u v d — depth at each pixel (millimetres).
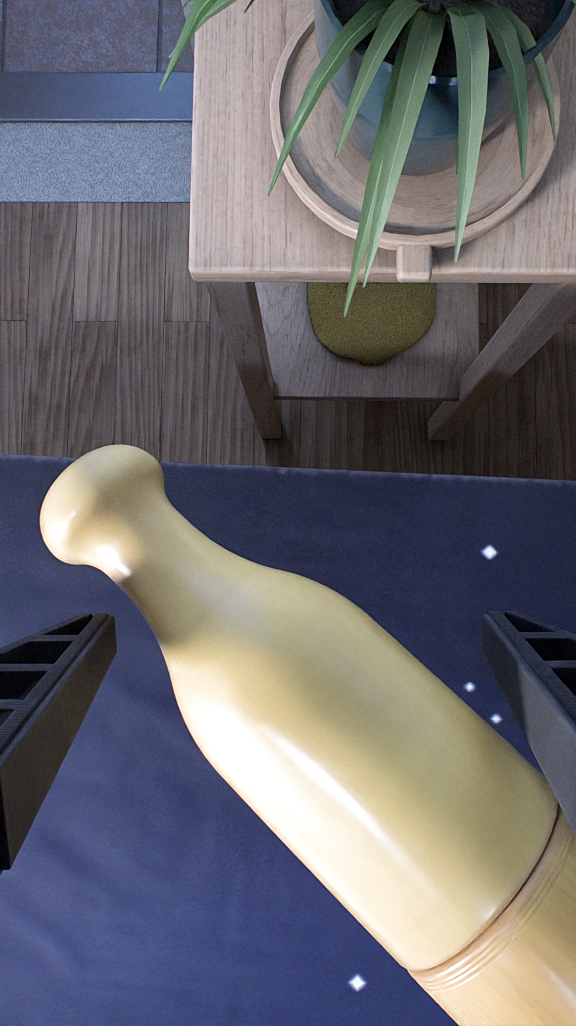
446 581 372
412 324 851
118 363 1109
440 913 92
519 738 364
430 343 861
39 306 1120
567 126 480
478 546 373
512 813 95
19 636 374
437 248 459
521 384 1093
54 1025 356
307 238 477
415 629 370
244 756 99
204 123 485
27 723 84
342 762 95
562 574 371
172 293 1117
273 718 97
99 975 358
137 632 373
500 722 365
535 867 93
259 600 105
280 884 360
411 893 93
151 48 1154
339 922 358
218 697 100
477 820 94
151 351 1110
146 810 365
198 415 1099
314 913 358
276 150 463
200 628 105
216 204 480
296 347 864
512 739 364
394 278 483
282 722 97
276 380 861
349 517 376
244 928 358
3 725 82
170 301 1116
